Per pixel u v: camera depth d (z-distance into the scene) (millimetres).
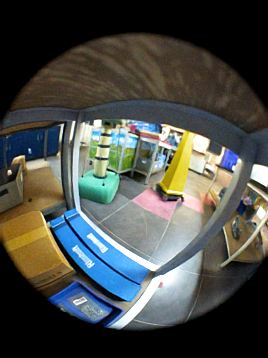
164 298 226
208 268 395
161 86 100
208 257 507
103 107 262
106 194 937
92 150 1730
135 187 1494
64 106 209
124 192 1287
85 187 907
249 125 53
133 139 1458
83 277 200
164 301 202
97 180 1015
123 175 1815
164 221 939
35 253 97
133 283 202
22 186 351
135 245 622
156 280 261
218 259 452
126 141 1323
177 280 354
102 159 973
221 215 147
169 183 1291
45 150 874
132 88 125
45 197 433
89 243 317
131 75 80
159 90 115
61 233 294
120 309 91
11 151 585
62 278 131
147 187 1594
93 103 225
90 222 501
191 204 1392
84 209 811
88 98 177
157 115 202
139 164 1724
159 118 203
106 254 297
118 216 869
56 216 596
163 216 1012
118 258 295
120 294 148
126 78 90
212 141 156
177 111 175
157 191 1546
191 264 472
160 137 1432
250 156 86
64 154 404
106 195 940
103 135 888
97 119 302
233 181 134
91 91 135
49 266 98
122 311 80
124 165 1551
